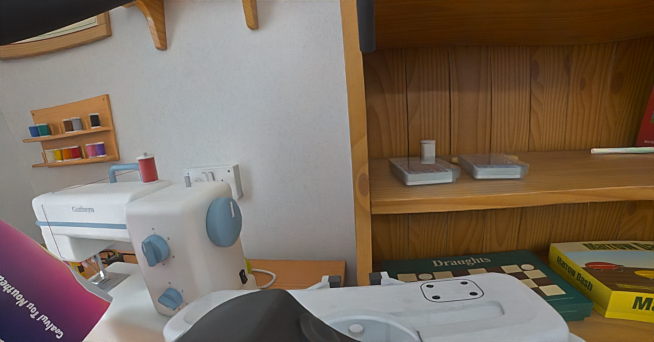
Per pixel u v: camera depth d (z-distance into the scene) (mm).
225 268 376
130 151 693
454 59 500
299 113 603
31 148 754
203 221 331
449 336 95
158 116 653
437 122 537
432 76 515
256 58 584
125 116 668
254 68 591
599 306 369
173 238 310
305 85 586
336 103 587
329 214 654
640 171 309
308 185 643
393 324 97
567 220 543
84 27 609
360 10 55
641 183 263
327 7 537
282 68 583
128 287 431
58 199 353
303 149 623
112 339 363
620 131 479
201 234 324
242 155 647
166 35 596
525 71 483
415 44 482
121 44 617
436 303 125
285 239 689
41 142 723
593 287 378
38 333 209
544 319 93
